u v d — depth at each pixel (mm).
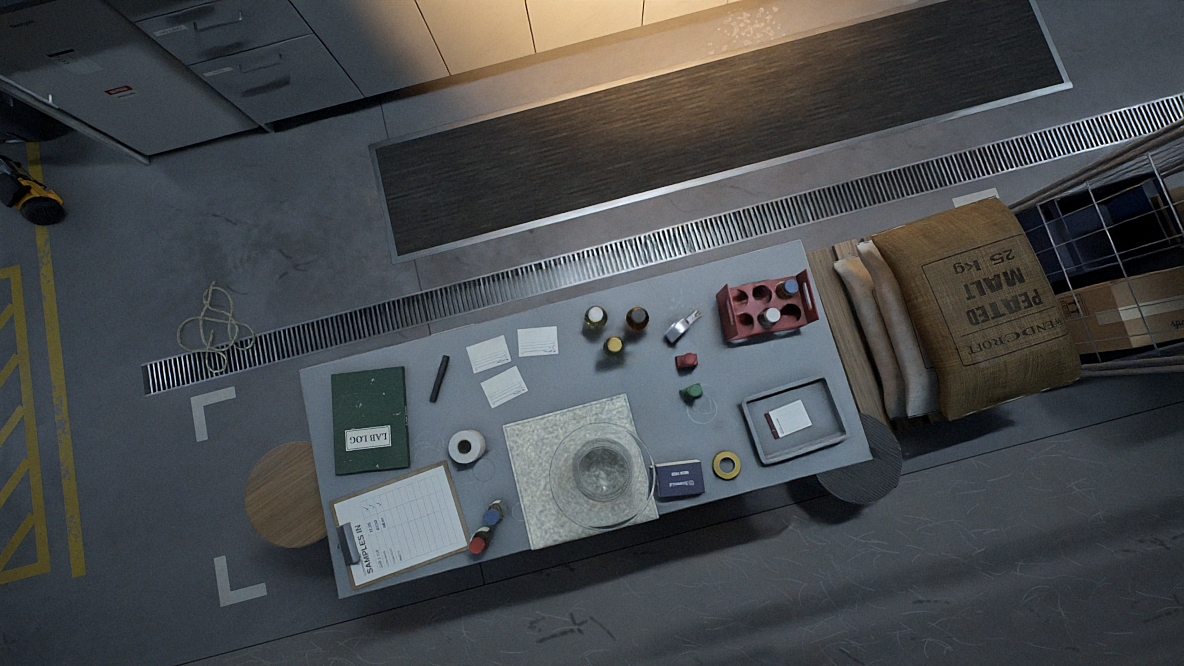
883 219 2235
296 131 2382
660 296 1346
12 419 2238
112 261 2324
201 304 2282
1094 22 2328
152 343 2265
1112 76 2290
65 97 1925
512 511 1283
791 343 1318
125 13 1637
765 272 1345
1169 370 1545
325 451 1319
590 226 2273
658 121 2328
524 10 2033
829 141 2287
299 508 1538
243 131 2390
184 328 2270
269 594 2103
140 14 1652
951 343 1564
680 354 1323
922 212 2233
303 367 2228
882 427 1781
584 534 1266
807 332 1320
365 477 1306
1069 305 1896
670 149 2307
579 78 2372
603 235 2266
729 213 2268
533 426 1307
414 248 2281
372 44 2006
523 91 2372
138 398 2233
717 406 1302
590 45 2393
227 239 2320
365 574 1269
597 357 1329
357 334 2241
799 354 1313
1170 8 2325
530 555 2091
